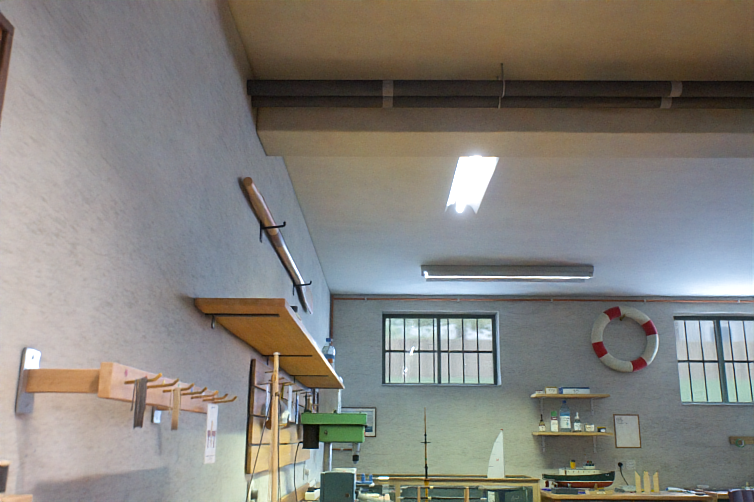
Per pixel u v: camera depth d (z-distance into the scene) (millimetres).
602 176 3500
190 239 1729
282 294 3322
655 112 2609
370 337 6277
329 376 3672
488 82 2422
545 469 5990
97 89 1163
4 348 881
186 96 1687
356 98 2510
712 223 4231
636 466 5989
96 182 1161
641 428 6064
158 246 1483
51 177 1003
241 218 2350
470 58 2432
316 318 5036
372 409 6113
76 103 1084
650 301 6296
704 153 2768
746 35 2281
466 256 5033
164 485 1533
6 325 885
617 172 3446
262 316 1874
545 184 3615
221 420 2074
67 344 1057
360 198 3847
